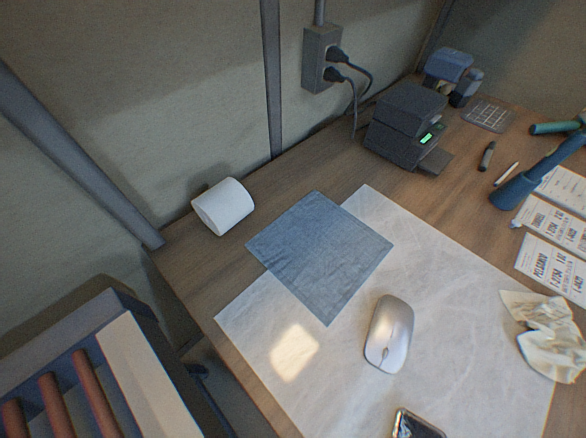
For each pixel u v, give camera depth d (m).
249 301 0.386
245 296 0.390
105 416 0.286
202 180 0.513
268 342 0.352
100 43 0.273
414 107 0.495
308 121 0.666
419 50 0.915
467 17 0.778
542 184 0.556
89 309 0.343
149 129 0.369
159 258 0.426
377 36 0.658
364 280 0.410
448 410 0.312
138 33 0.291
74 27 0.251
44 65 0.252
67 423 0.283
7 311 0.381
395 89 0.537
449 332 0.367
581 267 0.438
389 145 0.564
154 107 0.355
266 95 0.497
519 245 0.463
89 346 0.342
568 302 0.401
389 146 0.566
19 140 0.273
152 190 0.439
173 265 0.419
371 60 0.711
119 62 0.295
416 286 0.408
